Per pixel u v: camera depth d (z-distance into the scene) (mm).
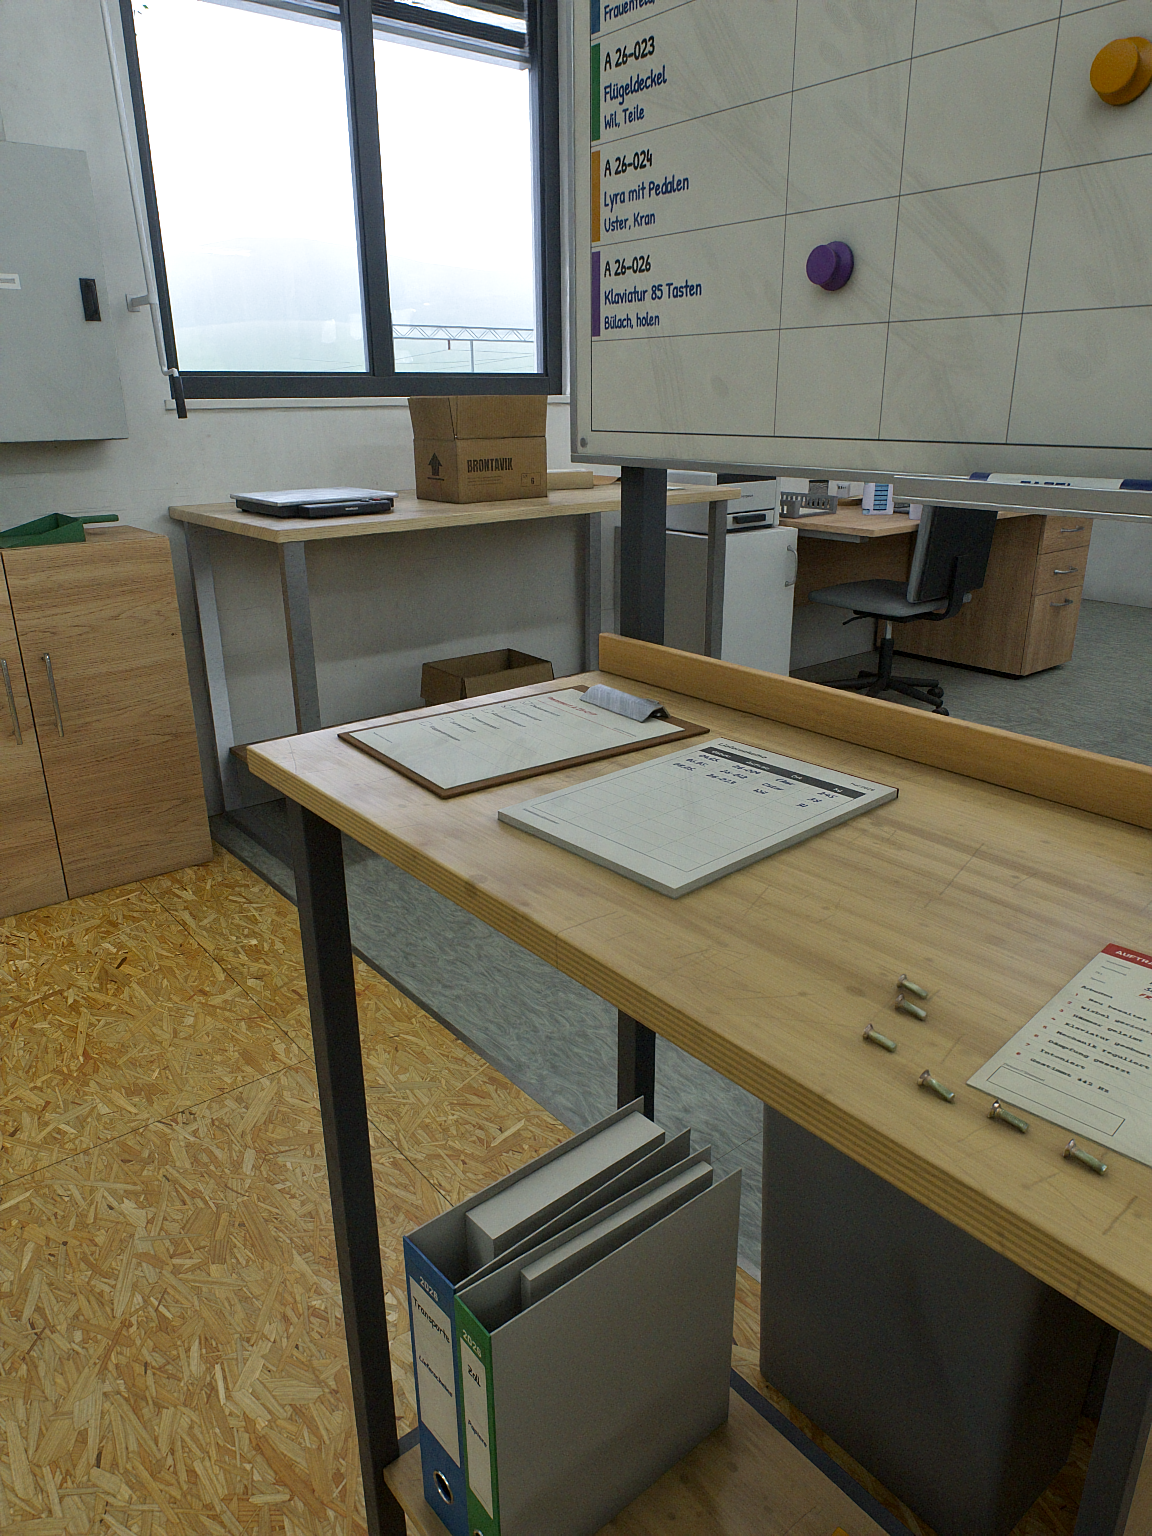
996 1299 989
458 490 2778
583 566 3770
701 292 791
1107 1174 348
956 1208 352
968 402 647
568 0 827
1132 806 623
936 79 618
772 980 465
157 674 2591
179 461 2797
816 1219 1163
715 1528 966
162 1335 1393
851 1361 1178
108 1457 1232
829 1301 1181
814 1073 401
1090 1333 1108
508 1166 1692
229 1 2775
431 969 2275
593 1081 1900
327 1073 862
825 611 4727
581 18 823
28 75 2370
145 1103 1851
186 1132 1777
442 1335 870
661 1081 1898
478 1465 865
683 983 463
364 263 3097
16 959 2330
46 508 2625
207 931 2445
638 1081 1120
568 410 3550
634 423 878
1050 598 4411
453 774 709
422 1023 2080
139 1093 1878
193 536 2806
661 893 546
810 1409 1260
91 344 2446
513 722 820
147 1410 1289
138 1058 1977
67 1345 1379
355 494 2626
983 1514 1081
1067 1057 408
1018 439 628
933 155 629
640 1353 931
